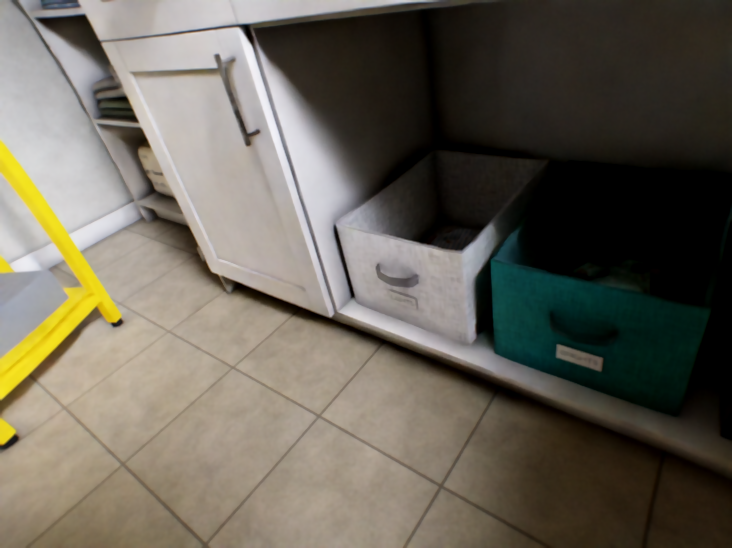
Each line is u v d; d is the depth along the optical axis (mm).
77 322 1251
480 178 1184
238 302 1391
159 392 1135
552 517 741
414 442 896
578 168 1018
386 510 799
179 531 834
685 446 697
